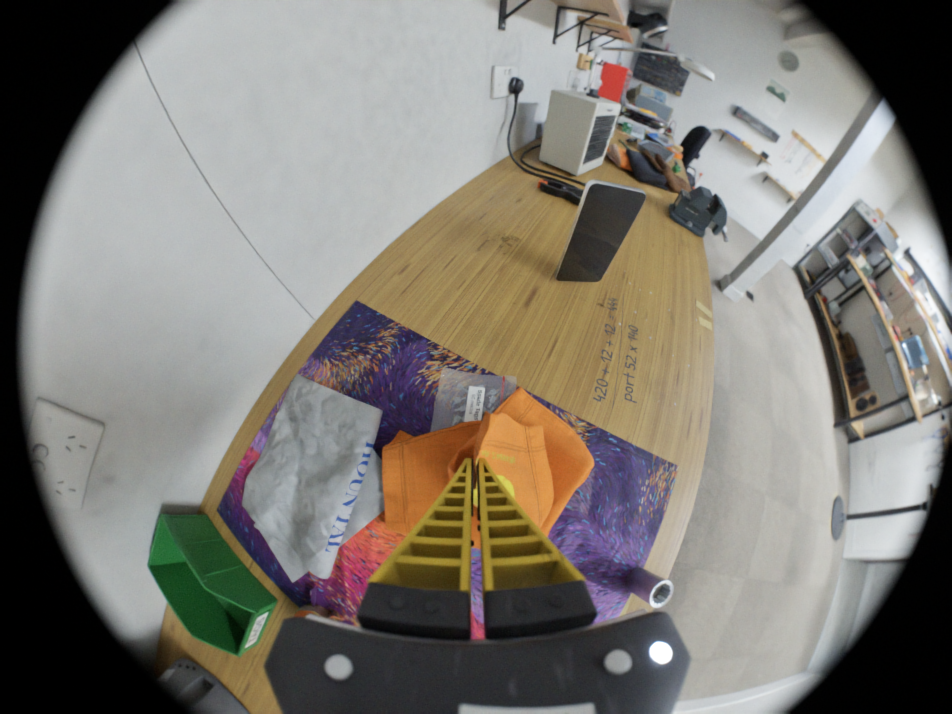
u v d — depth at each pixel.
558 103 0.390
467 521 0.085
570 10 0.282
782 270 1.827
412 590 0.050
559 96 0.375
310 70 0.115
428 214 0.419
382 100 0.205
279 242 0.206
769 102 0.842
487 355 0.297
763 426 0.977
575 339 0.312
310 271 0.266
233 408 0.220
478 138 0.420
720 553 0.687
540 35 0.319
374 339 0.299
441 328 0.311
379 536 0.201
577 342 0.310
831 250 1.312
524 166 0.534
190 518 0.141
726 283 1.406
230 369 0.204
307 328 0.302
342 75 0.144
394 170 0.299
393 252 0.371
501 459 0.162
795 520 0.670
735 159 1.622
